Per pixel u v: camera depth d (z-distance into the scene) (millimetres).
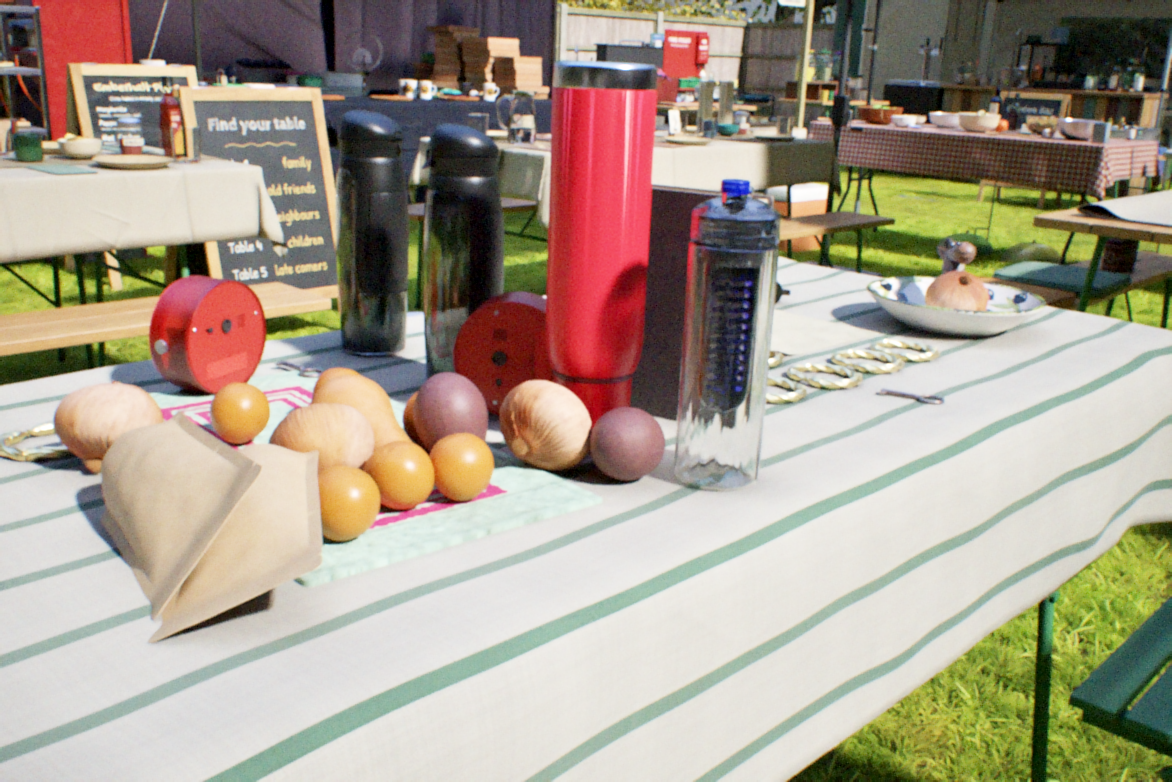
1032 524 1177
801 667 893
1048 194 10433
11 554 744
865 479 935
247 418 925
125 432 804
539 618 680
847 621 931
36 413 1021
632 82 880
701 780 827
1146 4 12517
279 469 760
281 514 709
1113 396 1283
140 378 1129
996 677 2122
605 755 730
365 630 662
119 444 792
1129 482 1356
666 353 1059
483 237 1074
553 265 937
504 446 985
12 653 625
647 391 1080
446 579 733
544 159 3864
